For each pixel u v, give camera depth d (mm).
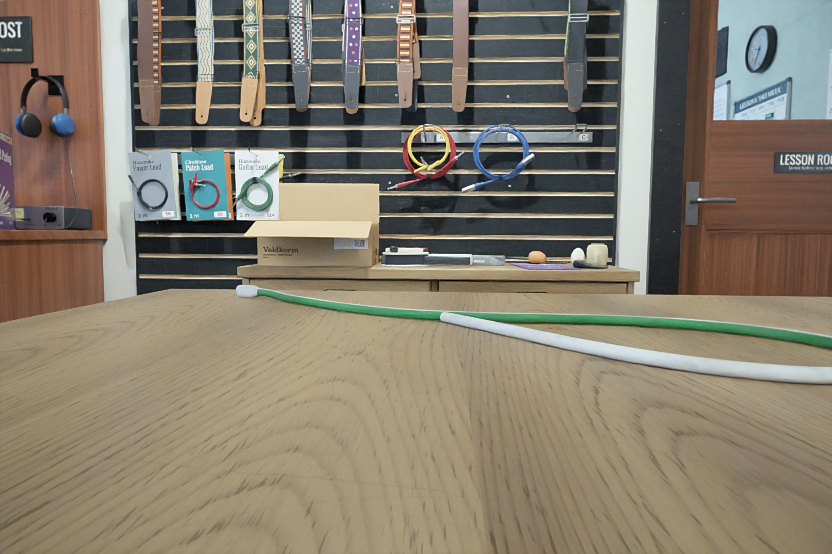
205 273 2065
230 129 2035
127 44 2036
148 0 1897
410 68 1856
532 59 1963
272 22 1985
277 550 101
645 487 128
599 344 263
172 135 2033
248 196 1956
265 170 1942
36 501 119
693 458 144
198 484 128
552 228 1989
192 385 210
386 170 2017
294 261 1667
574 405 189
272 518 113
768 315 407
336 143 2005
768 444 155
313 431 162
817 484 130
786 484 130
